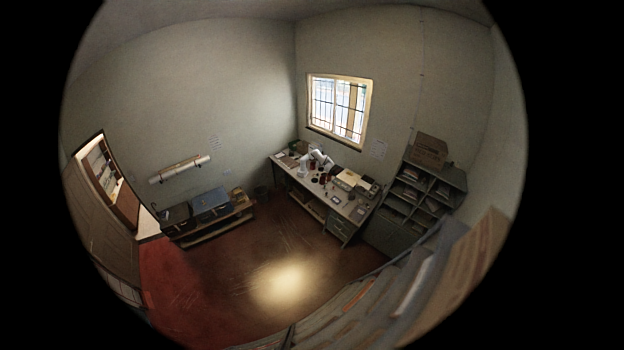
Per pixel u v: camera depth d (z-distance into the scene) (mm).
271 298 1061
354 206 1507
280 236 1959
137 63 800
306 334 335
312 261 1564
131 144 1031
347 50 1444
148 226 1611
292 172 2123
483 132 474
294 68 2226
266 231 2037
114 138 816
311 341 192
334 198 1631
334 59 1638
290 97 2403
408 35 831
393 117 1318
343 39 1413
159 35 847
